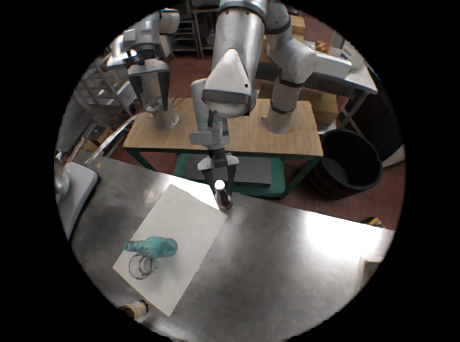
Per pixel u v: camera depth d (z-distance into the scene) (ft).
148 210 2.080
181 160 5.321
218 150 1.614
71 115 4.753
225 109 1.003
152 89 2.240
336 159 5.355
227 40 0.880
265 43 3.151
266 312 1.498
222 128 1.503
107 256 1.811
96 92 5.560
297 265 1.697
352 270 1.606
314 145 2.614
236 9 0.791
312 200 4.964
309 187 5.057
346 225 1.853
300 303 1.511
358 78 3.271
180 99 3.322
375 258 1.616
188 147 2.721
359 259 1.652
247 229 1.914
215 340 1.373
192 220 1.993
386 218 4.477
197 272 1.721
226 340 1.371
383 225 4.170
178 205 2.091
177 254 1.814
